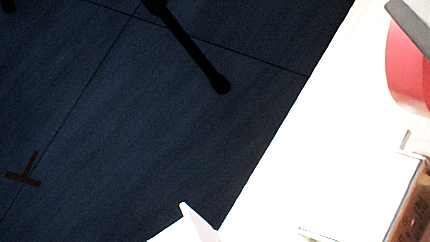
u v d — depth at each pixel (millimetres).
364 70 557
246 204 552
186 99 1844
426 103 477
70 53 2035
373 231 476
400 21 104
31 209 1894
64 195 1873
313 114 559
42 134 1969
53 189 1892
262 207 547
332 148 543
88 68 1993
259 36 1833
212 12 1911
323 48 1757
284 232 534
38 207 1889
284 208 540
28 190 1920
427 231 497
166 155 1807
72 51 2035
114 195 1819
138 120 1873
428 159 515
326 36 1766
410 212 482
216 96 1816
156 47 1935
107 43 2000
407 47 468
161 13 1722
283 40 1805
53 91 2008
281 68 1779
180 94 1856
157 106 1868
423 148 519
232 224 550
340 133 545
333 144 544
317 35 1776
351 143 503
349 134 543
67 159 1910
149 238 1742
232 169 1729
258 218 545
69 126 1946
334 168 501
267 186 551
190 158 1780
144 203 1781
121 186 1821
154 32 1956
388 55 476
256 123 1750
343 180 496
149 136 1844
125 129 1878
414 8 101
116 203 1809
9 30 2152
